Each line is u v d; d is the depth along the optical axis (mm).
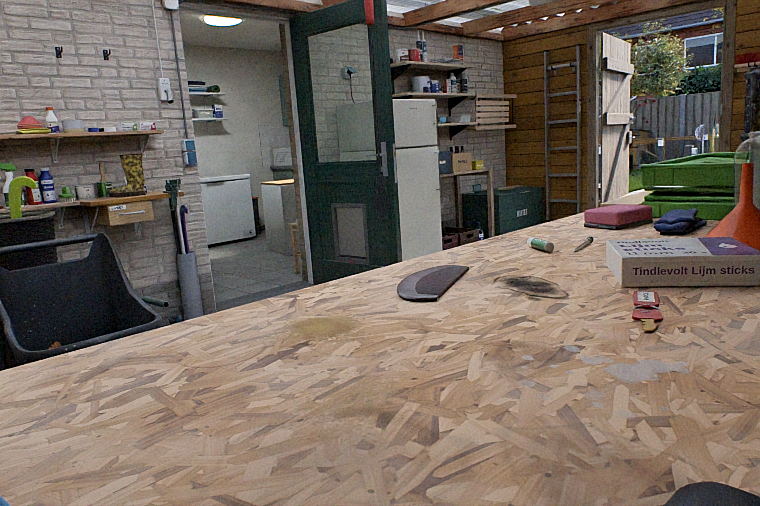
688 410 321
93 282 2661
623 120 6147
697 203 942
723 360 385
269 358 447
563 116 5801
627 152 6526
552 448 292
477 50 5884
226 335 511
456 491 262
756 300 507
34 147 3211
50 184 3214
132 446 324
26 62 3148
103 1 3393
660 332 445
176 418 355
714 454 277
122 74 3500
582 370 384
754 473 260
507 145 6336
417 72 5299
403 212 4420
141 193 3363
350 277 704
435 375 393
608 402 337
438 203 4698
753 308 486
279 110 8367
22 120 3055
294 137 4691
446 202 5754
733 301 508
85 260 2641
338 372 410
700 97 14226
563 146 5859
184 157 3787
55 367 460
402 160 4362
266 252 6482
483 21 5445
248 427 337
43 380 434
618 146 6165
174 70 3723
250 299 4427
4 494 285
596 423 314
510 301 555
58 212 3317
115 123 3498
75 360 473
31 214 2882
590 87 5545
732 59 4658
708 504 185
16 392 414
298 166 4646
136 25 3532
